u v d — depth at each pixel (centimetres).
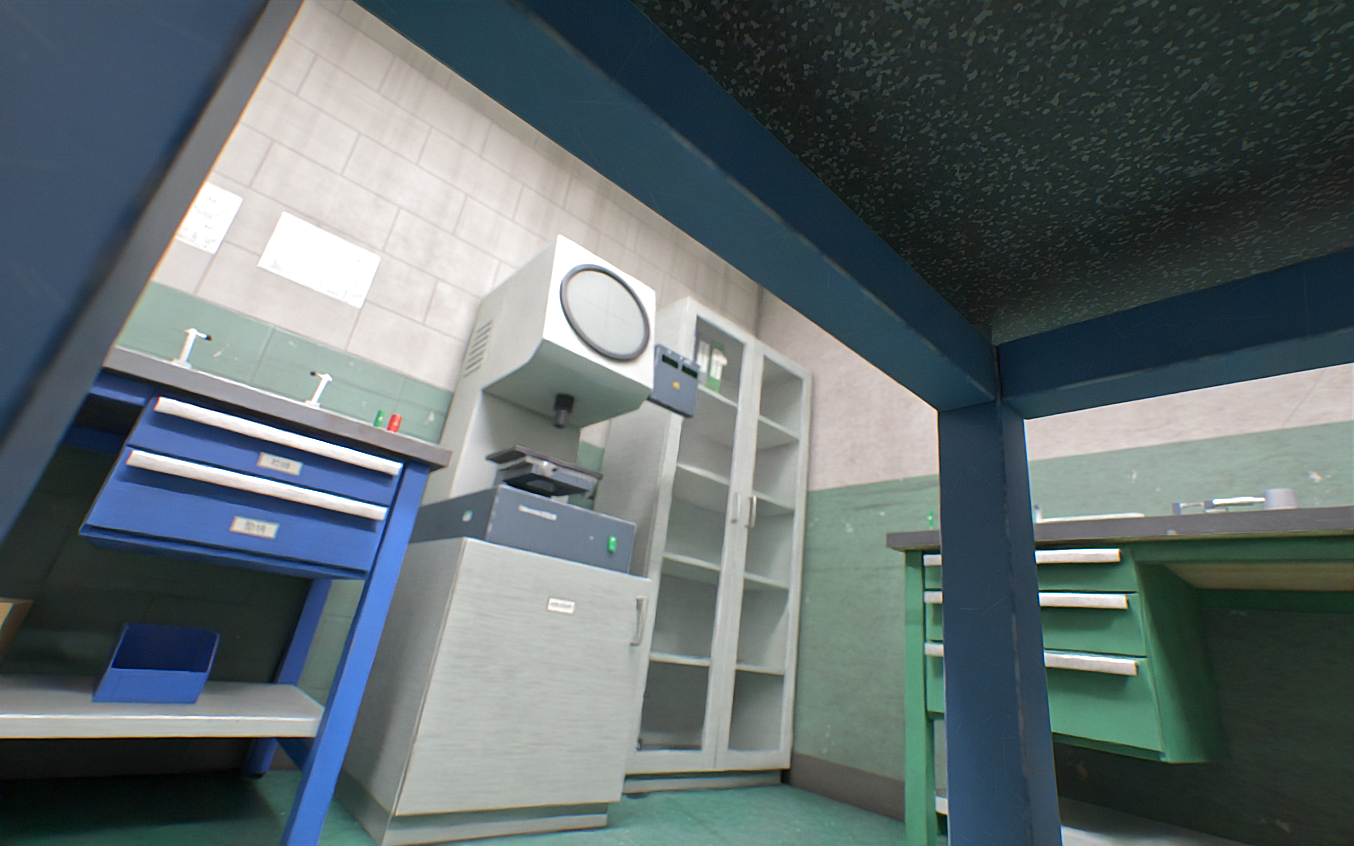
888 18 27.0
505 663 136.6
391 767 124.9
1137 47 26.9
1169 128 30.3
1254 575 133.2
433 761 122.7
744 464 246.9
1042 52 27.6
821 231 31.4
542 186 258.0
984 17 26.4
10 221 11.1
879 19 27.1
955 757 37.9
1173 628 128.7
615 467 241.0
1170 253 38.5
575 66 22.5
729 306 327.7
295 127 194.8
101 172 12.1
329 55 206.9
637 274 285.8
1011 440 43.8
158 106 12.9
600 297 187.1
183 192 15.0
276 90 193.2
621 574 162.7
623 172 27.3
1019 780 35.0
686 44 29.4
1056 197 35.4
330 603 175.7
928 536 148.1
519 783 133.4
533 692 139.7
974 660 39.0
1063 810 140.0
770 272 33.0
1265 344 33.5
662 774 195.7
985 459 43.0
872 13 26.9
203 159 15.6
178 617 153.0
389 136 215.8
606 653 154.8
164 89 13.1
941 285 44.7
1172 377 37.6
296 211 190.1
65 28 12.2
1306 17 25.0
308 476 118.9
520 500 150.8
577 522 160.7
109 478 99.8
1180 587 141.8
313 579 166.2
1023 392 42.8
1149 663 111.6
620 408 191.1
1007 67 28.4
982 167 34.1
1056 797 37.0
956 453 44.9
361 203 204.4
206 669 120.1
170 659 132.4
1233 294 35.4
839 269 32.1
